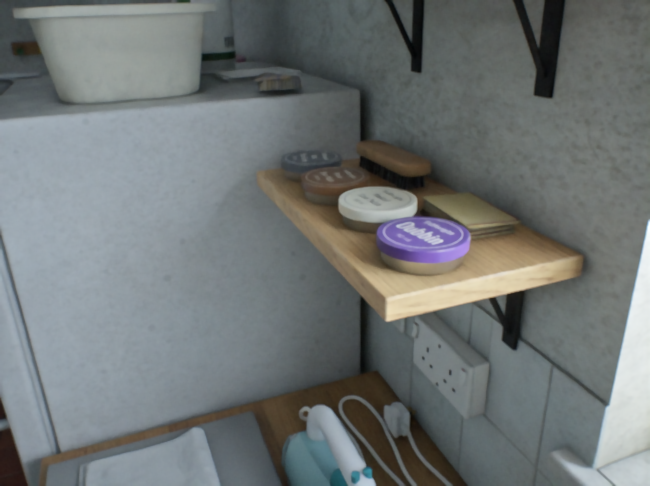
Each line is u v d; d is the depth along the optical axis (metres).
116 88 0.865
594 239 0.542
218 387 1.042
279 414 1.013
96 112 0.802
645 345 0.545
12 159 0.782
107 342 0.931
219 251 0.945
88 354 0.926
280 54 1.390
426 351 0.833
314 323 1.068
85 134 0.805
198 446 0.904
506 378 0.709
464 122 0.711
